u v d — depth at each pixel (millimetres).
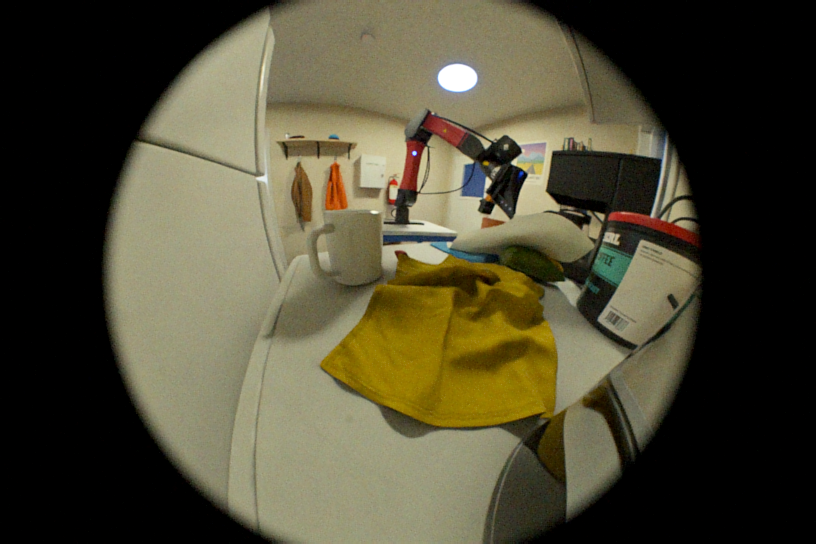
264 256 230
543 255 216
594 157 149
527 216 244
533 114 930
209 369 65
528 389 67
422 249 368
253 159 166
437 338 109
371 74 807
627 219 75
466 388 81
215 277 100
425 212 2624
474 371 91
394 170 2035
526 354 94
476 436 54
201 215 79
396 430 59
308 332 116
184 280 60
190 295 65
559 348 102
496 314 135
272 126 1045
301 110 1103
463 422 61
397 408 65
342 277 185
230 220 128
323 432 53
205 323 77
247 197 166
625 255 82
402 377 87
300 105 1063
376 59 629
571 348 99
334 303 157
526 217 242
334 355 99
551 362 80
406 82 927
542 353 88
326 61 573
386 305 141
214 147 75
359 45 471
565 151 200
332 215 148
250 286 171
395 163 1987
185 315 57
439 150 2160
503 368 90
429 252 350
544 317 146
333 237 161
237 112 89
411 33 384
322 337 114
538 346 92
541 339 97
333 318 136
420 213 2588
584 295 148
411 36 410
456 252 335
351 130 1503
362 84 939
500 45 344
